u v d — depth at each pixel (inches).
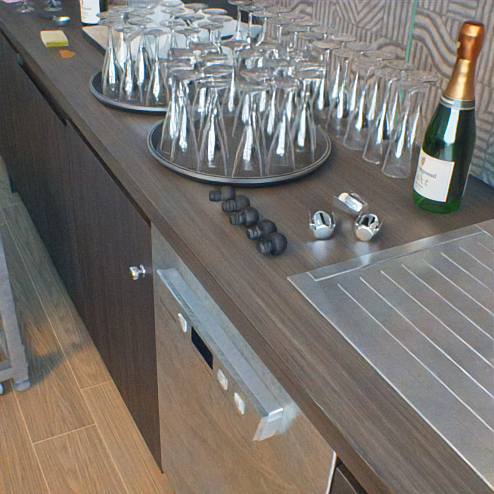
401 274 39.80
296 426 34.35
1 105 106.26
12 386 79.04
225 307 38.20
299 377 32.26
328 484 32.67
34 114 80.89
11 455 70.43
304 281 38.63
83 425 74.51
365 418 30.15
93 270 70.44
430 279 39.47
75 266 78.96
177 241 42.93
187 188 47.88
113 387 79.71
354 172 51.00
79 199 68.63
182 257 42.78
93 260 69.29
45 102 73.17
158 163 51.10
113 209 57.26
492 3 45.61
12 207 114.43
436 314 36.57
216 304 40.45
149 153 52.53
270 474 39.11
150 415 62.88
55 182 78.27
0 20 86.53
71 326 88.78
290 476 36.55
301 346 34.15
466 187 49.67
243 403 36.48
